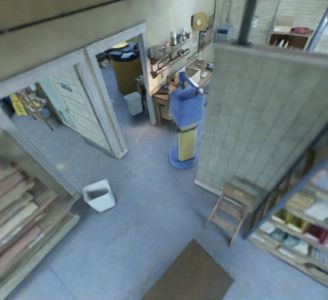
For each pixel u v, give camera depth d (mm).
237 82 1630
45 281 2397
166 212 2941
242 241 2595
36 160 2268
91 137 3737
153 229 2772
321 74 1250
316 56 1229
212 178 2897
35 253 2278
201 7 4106
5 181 1736
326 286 2136
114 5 2337
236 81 1629
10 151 1996
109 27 2400
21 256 1993
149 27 3006
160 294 1906
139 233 2744
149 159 3711
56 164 3753
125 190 3255
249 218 2807
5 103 4830
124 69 4873
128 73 4962
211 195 3101
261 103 1629
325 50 4373
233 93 1723
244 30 1349
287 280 2270
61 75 2646
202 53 5108
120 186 3316
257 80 1520
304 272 2221
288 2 4204
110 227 2827
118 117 4722
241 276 2322
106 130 3137
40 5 1715
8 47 1643
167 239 2666
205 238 2647
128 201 3107
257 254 2477
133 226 2819
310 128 1526
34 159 2258
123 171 3541
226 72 1629
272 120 1674
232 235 2656
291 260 2303
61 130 4487
